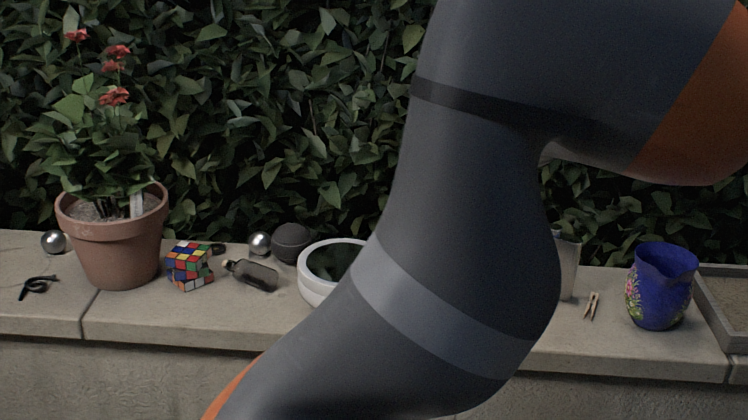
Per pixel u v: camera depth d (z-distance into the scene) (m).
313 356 0.525
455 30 0.452
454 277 0.464
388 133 1.539
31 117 1.502
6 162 1.597
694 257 1.182
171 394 1.293
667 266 1.232
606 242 1.730
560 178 1.573
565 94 0.441
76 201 1.276
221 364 1.253
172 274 1.271
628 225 1.614
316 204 1.659
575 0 0.425
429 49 0.472
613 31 0.423
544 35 0.431
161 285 1.277
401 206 0.489
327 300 0.538
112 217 1.229
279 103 1.553
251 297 1.254
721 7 0.433
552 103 0.446
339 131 1.553
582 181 1.517
